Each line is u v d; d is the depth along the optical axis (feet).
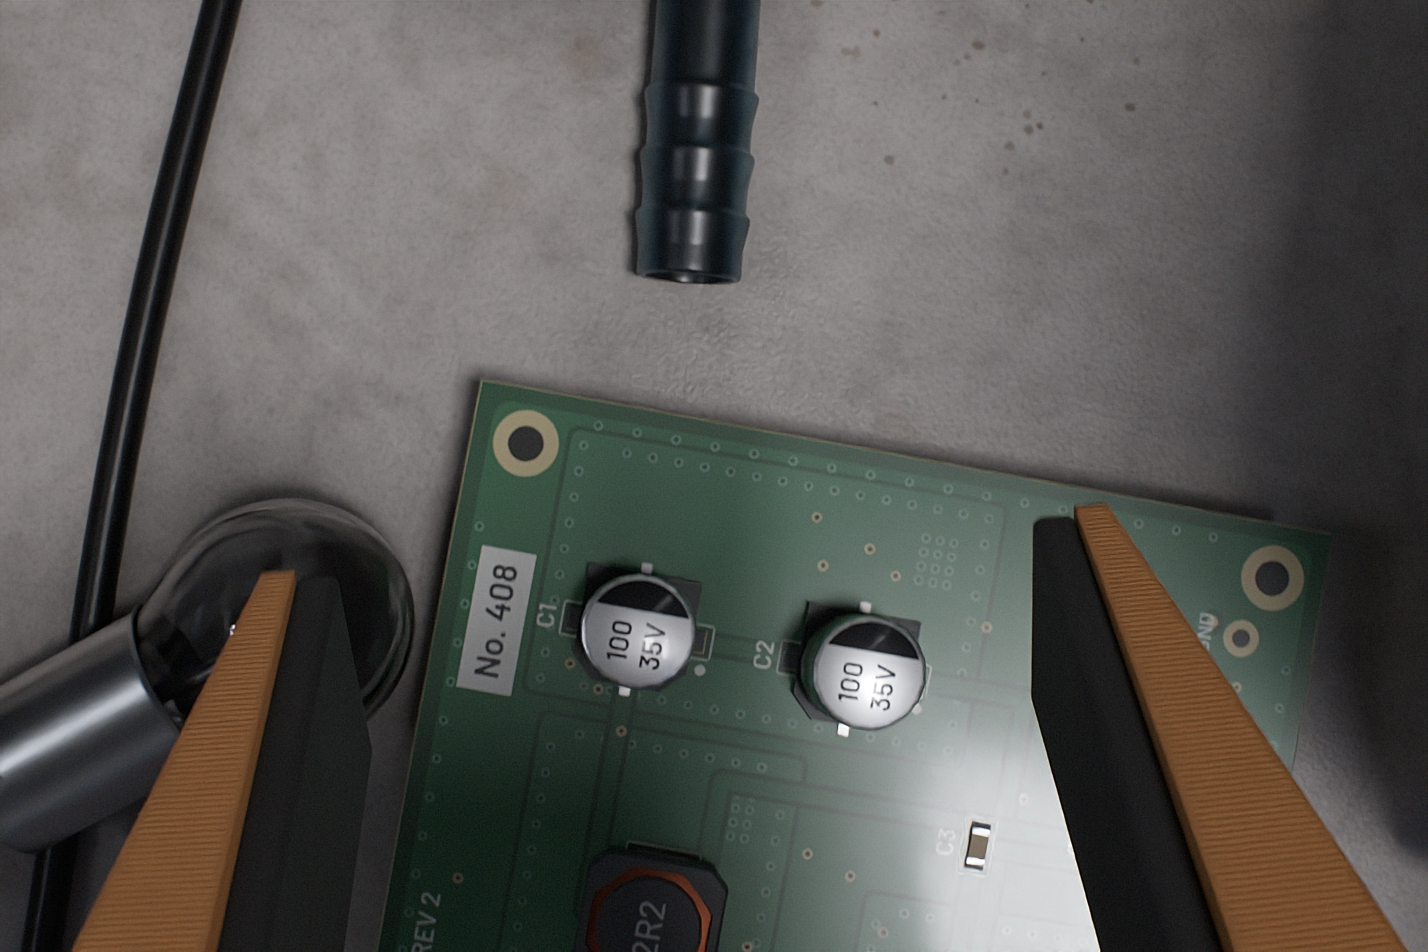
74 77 0.680
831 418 0.680
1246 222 0.687
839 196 0.684
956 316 0.683
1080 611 0.300
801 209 0.683
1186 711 0.275
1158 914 0.246
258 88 0.681
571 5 0.685
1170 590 0.630
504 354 0.679
